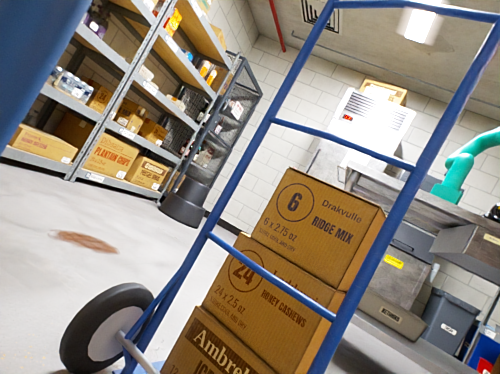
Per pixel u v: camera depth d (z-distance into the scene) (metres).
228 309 0.809
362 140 3.554
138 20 2.581
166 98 3.004
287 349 0.718
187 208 3.198
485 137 1.814
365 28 3.659
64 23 0.145
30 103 0.150
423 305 3.897
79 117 2.927
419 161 0.632
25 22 0.137
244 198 4.575
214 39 3.230
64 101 2.179
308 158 4.477
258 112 4.750
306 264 0.763
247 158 0.808
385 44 3.741
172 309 1.282
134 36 3.015
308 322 0.714
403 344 1.568
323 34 4.141
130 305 0.754
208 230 0.798
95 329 0.705
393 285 3.205
